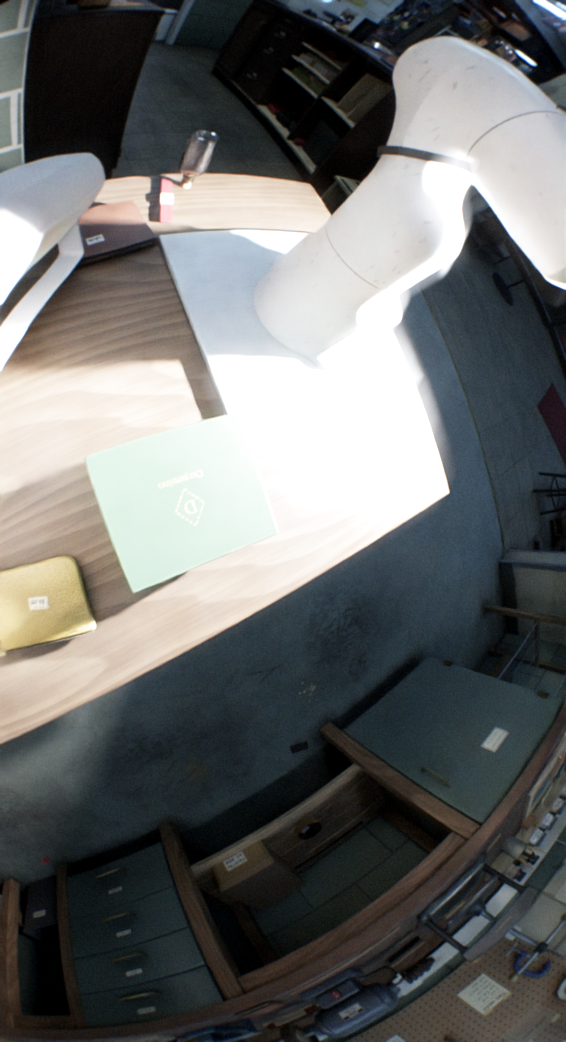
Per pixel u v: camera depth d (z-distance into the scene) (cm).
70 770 88.4
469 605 182.8
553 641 176.6
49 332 26.0
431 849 92.0
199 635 35.0
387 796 121.0
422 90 7.1
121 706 98.6
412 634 159.1
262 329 36.0
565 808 78.6
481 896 46.1
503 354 210.6
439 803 78.7
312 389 39.3
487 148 8.8
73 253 23.7
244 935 72.9
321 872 105.6
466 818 68.9
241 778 119.0
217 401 35.1
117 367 29.9
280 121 102.3
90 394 28.9
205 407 34.5
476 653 191.2
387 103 59.4
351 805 116.1
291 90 84.7
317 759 136.0
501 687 111.0
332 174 116.8
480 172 11.2
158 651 33.0
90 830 88.9
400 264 22.3
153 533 27.9
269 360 36.6
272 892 84.4
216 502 30.4
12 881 64.9
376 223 19.2
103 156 63.2
